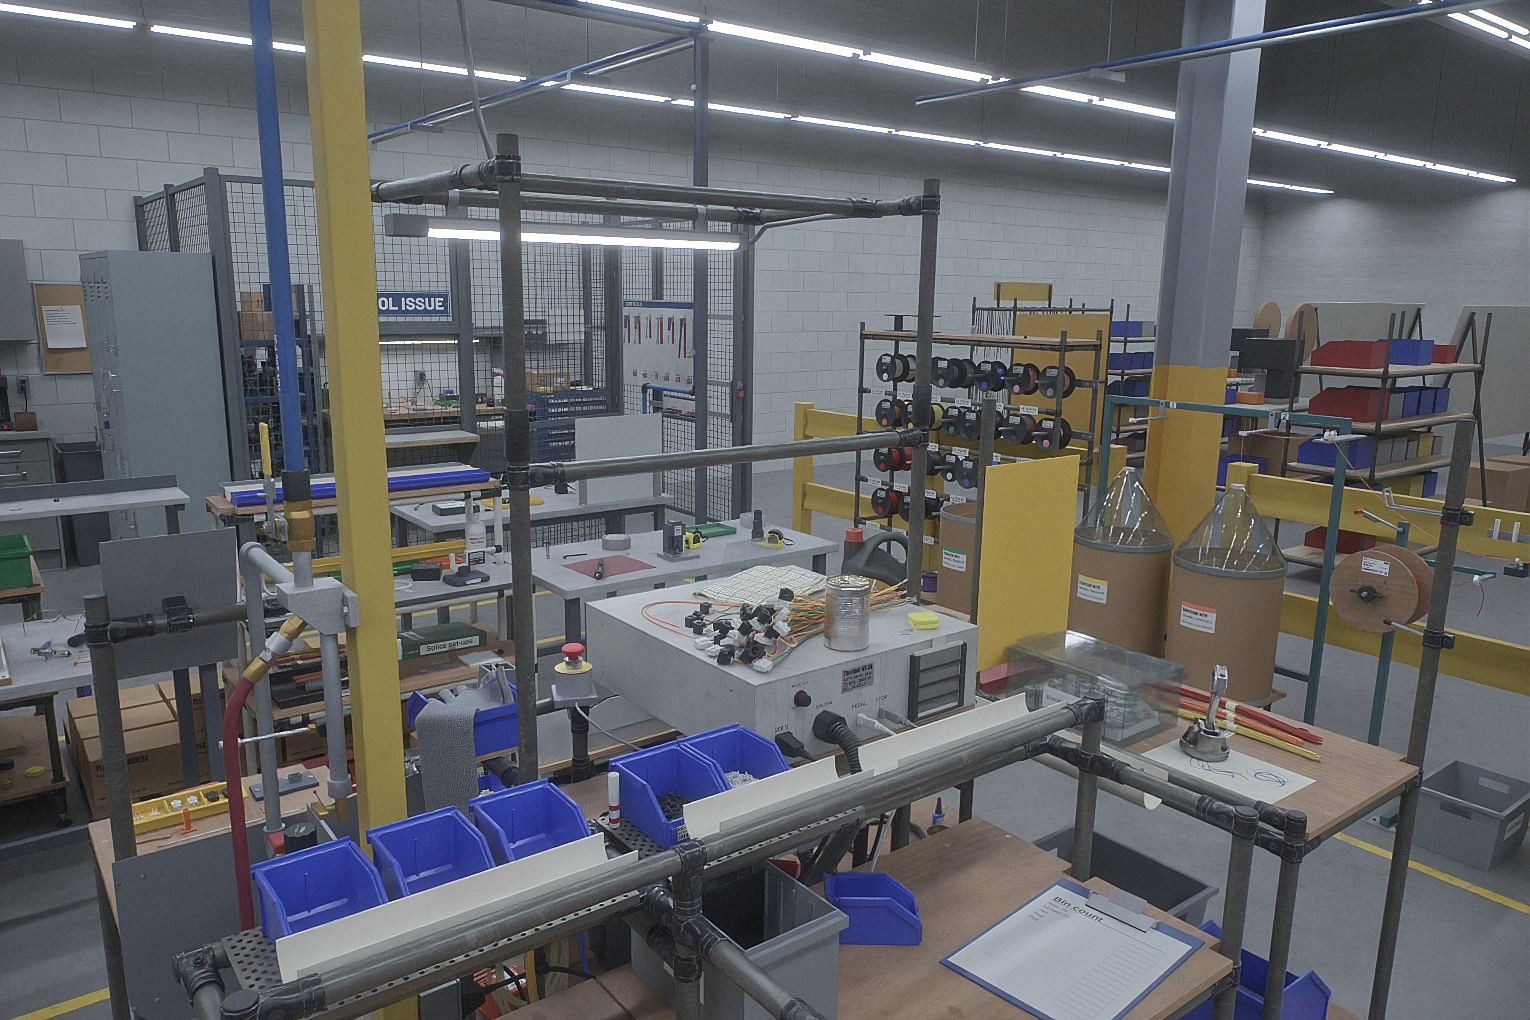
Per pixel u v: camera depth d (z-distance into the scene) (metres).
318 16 1.161
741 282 7.451
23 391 7.015
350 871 1.197
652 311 8.414
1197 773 1.950
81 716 3.876
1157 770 1.910
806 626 1.844
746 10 10.021
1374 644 4.580
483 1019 2.126
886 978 1.431
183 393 5.480
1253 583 4.159
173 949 1.563
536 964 1.624
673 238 2.114
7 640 2.962
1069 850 2.514
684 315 8.064
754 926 1.413
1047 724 1.556
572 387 9.119
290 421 1.229
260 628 1.523
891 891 1.548
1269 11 15.302
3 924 3.095
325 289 1.242
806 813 1.282
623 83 8.102
